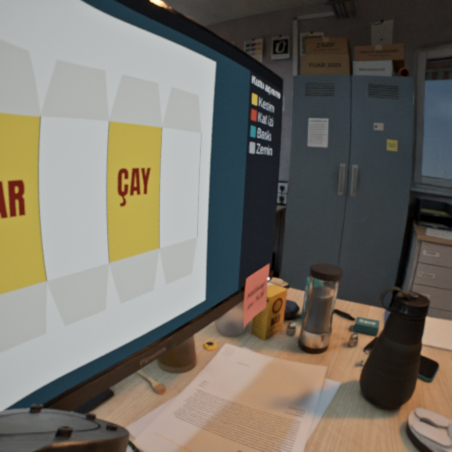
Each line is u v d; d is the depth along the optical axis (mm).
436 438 301
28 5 120
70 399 170
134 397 392
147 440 311
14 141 126
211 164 289
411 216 2059
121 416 347
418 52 1827
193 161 265
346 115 1852
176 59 221
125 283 215
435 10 1723
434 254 1395
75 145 161
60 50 136
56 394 162
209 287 319
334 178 1973
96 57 158
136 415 354
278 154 428
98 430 74
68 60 142
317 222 2084
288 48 2350
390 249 1819
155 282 244
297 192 2136
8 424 69
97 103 168
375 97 1717
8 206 129
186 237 273
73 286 174
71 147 159
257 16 2466
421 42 1786
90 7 144
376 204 1838
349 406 384
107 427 78
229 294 361
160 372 465
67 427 63
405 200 1723
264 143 383
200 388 431
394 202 1767
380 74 1731
